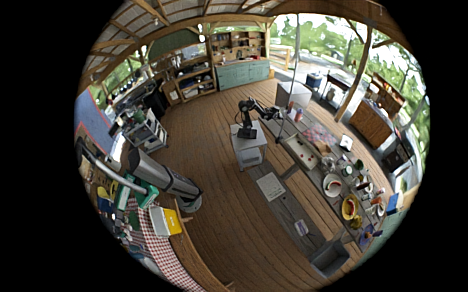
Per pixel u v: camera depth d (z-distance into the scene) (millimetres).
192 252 348
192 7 1172
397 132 691
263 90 3270
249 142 1044
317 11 1060
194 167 1529
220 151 1768
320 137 1013
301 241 483
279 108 960
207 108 2667
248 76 3378
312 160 835
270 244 709
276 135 1062
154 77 2100
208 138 1967
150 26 922
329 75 2176
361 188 469
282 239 748
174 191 713
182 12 1211
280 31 40344
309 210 1002
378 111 1221
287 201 839
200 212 1018
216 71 2798
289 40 38224
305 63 7103
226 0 1348
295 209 765
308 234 527
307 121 1197
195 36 2149
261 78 3686
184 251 323
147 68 1754
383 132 1074
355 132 1931
